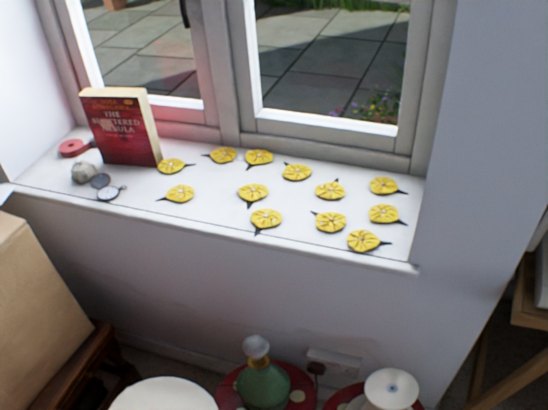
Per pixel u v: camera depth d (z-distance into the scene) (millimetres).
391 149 1189
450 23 893
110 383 1732
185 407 1214
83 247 1397
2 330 1091
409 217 1097
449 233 907
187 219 1128
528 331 1812
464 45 634
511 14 577
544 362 1072
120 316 1691
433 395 1423
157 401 1228
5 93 1162
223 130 1294
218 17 1042
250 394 1248
